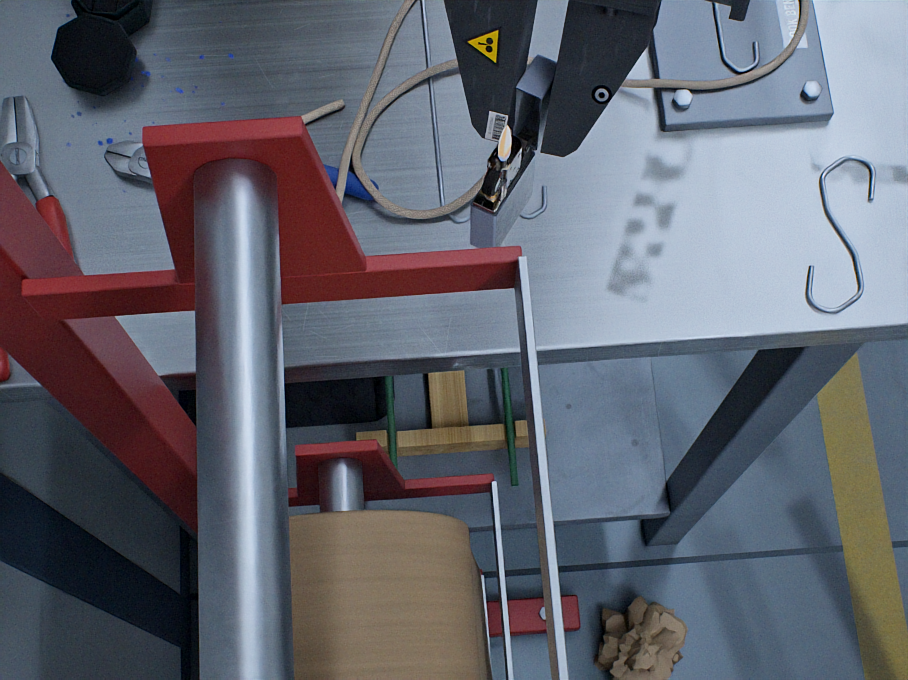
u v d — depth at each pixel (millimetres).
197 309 330
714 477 1240
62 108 781
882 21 799
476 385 1456
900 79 786
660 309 740
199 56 792
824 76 776
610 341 734
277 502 314
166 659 1431
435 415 1426
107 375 527
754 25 787
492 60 533
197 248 335
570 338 734
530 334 407
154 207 760
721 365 1673
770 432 1084
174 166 340
